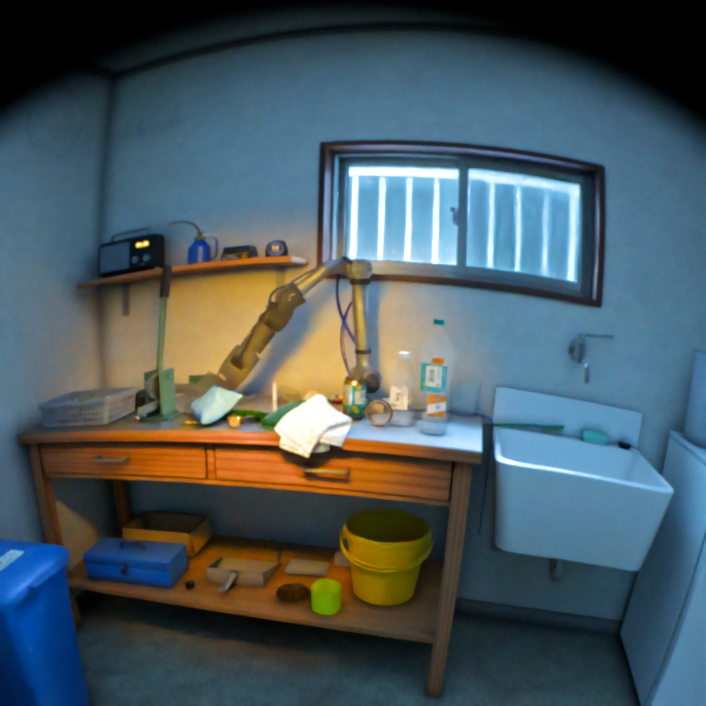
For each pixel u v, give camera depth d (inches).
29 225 49.24
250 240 62.15
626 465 64.04
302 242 61.26
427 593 72.19
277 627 80.15
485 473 72.94
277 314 53.17
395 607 69.07
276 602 69.40
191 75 47.20
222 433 54.92
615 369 60.92
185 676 69.83
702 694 57.38
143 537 78.73
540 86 41.15
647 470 58.19
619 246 51.89
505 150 48.30
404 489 55.35
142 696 65.97
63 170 49.82
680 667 56.36
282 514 83.13
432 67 42.84
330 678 70.63
